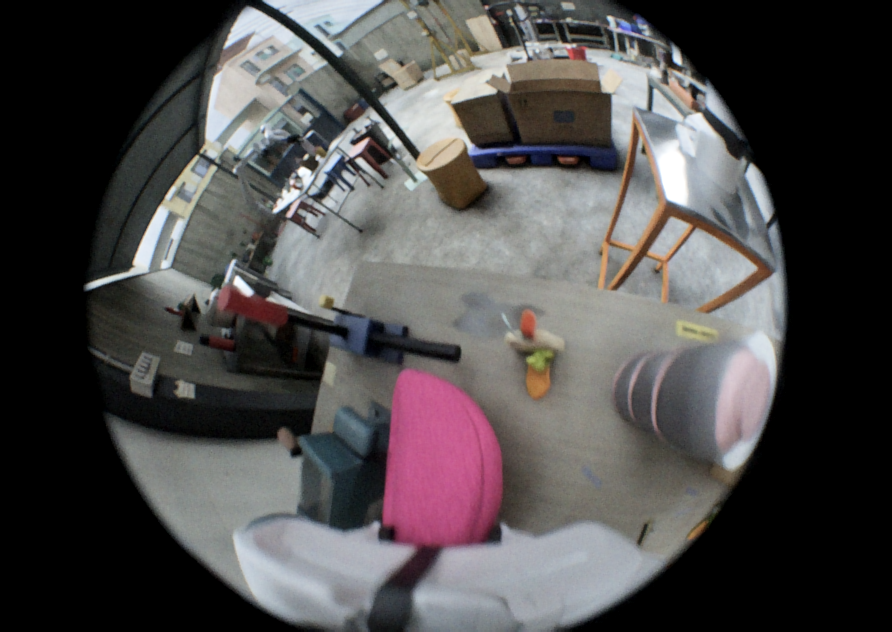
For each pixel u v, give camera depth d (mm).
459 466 123
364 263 470
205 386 413
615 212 572
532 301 271
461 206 1354
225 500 173
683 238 400
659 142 163
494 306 295
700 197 117
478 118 1037
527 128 983
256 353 1285
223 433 382
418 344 263
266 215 1577
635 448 140
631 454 140
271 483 351
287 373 1183
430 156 1133
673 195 153
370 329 329
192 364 589
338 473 156
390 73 3065
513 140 1181
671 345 153
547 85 741
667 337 159
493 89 829
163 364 381
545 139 1008
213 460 263
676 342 149
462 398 178
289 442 196
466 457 128
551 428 209
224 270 2966
